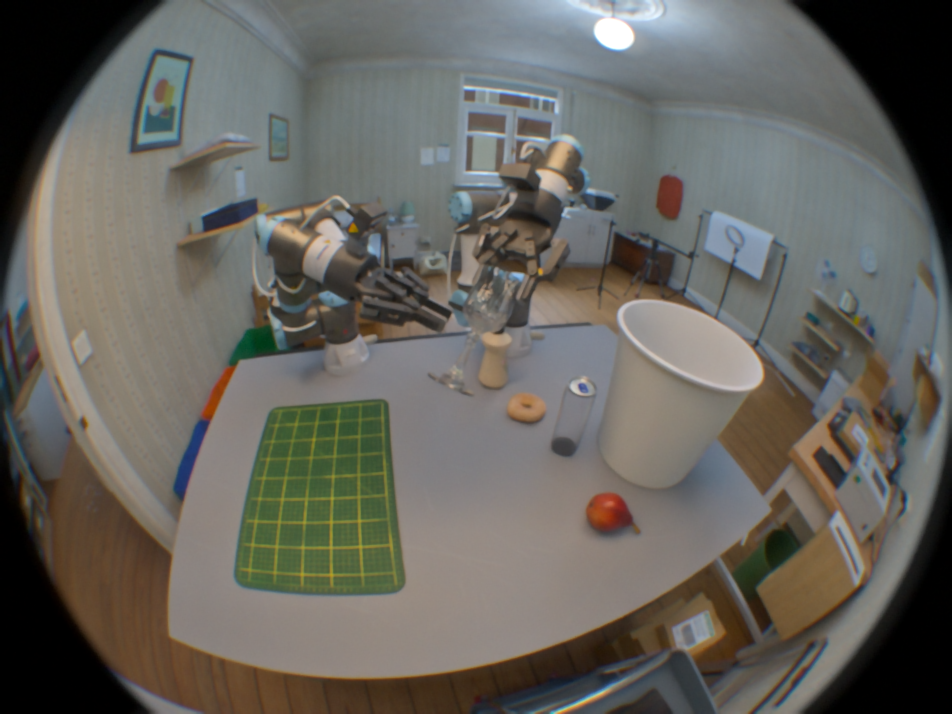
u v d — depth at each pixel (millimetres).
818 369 1829
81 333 391
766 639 489
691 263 3477
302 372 818
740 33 573
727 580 830
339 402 730
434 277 3705
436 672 293
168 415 916
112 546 649
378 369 849
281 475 542
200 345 1252
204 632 236
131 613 404
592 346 997
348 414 700
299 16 1043
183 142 797
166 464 834
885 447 482
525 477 594
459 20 1641
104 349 528
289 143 2452
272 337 1856
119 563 602
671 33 1109
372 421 689
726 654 625
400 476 581
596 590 401
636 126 3611
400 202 3673
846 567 237
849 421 594
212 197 1244
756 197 2378
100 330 502
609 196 3782
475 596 400
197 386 1195
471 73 2917
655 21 1026
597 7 1084
